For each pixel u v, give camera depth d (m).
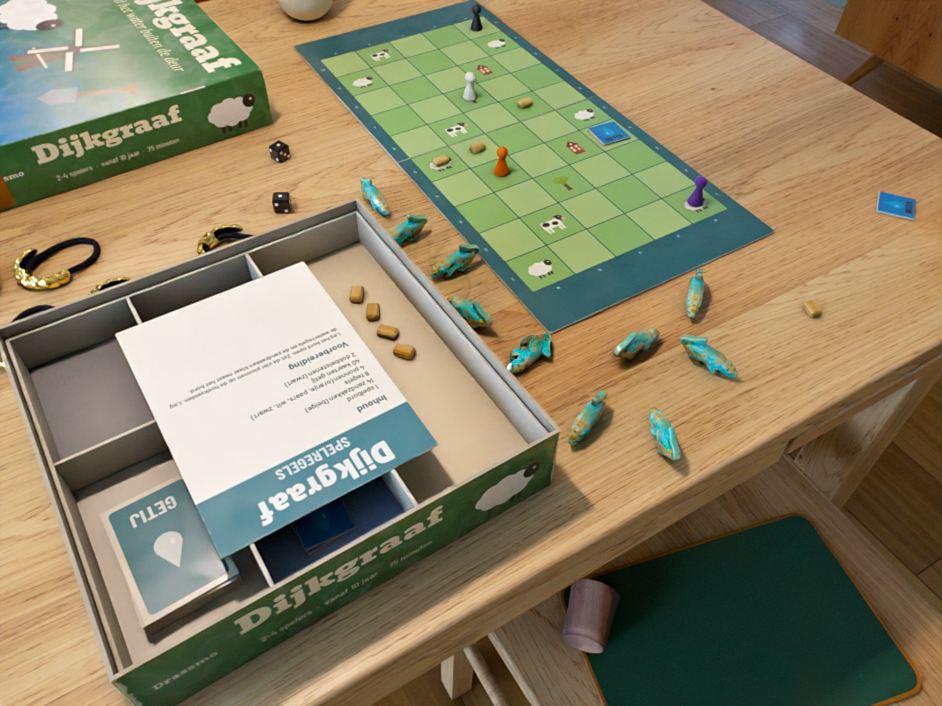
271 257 0.640
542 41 0.976
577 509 0.537
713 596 0.802
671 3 1.048
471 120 0.853
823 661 0.761
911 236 0.735
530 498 0.543
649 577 0.814
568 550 0.517
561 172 0.792
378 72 0.917
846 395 0.609
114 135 0.754
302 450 0.498
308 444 0.501
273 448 0.499
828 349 0.639
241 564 0.482
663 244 0.720
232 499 0.474
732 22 1.014
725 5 2.691
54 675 0.461
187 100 0.773
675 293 0.680
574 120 0.855
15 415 0.585
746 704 0.733
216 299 0.588
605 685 0.742
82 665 0.465
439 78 0.910
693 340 0.615
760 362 0.629
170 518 0.487
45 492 0.542
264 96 0.819
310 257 0.664
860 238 0.732
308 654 0.470
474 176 0.786
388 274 0.653
